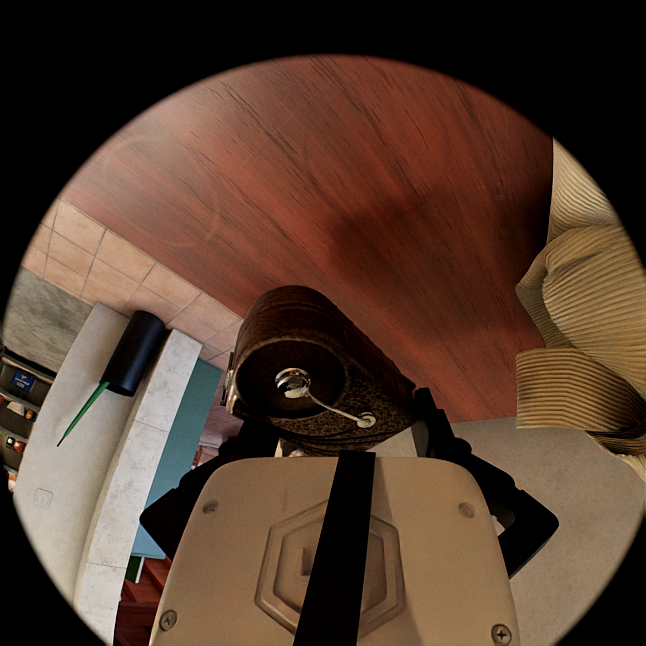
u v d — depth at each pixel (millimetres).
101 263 1321
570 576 232
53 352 2506
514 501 110
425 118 92
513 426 326
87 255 1275
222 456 131
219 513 91
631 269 80
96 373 1588
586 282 89
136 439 1537
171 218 149
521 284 124
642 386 93
